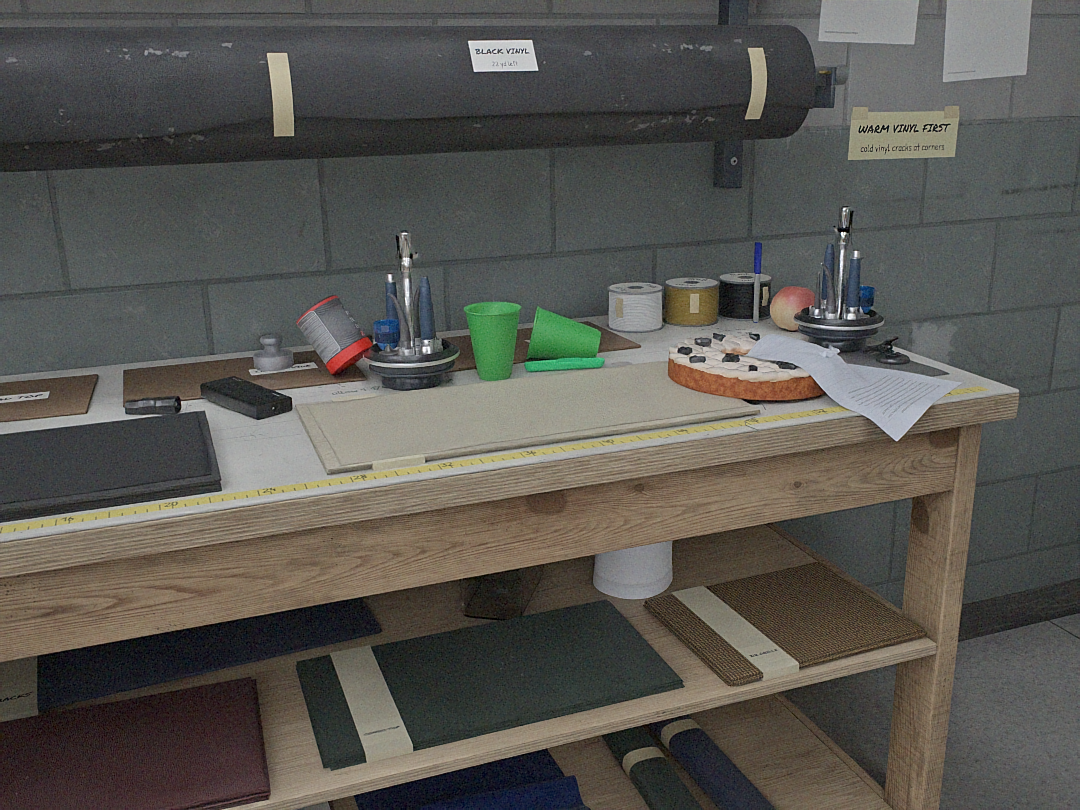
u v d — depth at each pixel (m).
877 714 2.288
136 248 1.675
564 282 1.949
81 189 1.625
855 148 2.086
